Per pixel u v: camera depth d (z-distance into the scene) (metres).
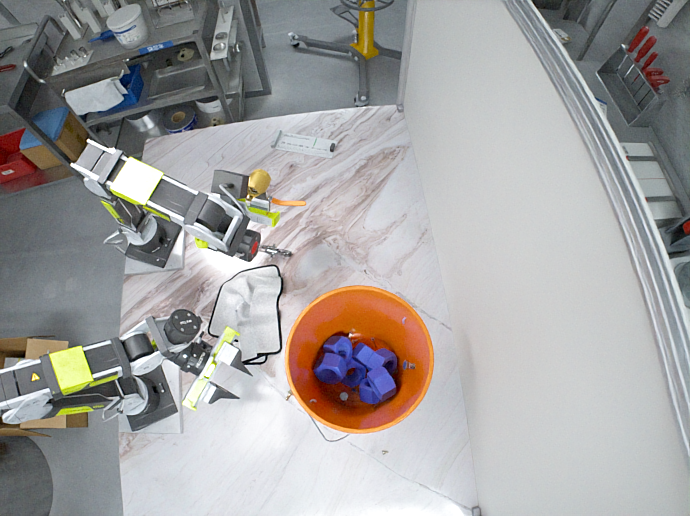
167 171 1.116
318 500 0.774
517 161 0.480
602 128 0.288
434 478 0.785
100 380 0.545
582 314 0.367
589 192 0.333
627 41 1.093
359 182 1.074
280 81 2.344
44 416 0.519
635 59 1.021
